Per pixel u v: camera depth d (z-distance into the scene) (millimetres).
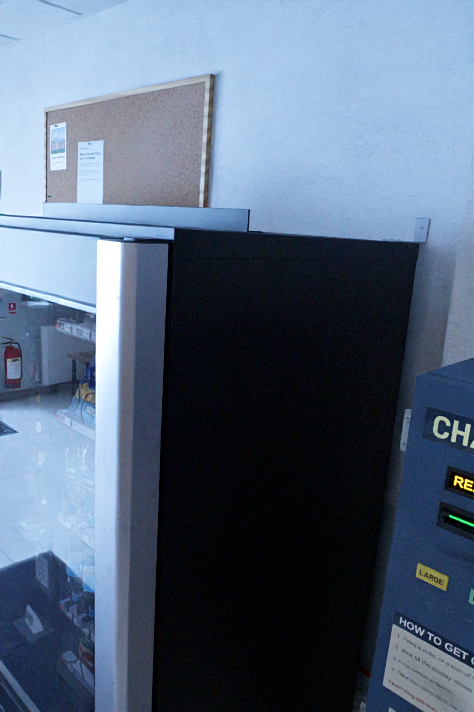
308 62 1635
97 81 2380
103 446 856
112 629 906
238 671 1168
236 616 1120
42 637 1602
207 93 1905
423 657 873
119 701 933
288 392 1091
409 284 1369
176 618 986
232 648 1133
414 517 858
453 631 832
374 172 1531
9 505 1486
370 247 1199
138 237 804
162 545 922
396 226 1505
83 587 1400
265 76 1752
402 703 910
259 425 1046
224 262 893
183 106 2004
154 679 985
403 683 904
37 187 2845
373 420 1376
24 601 1580
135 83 2203
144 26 2126
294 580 1257
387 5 1445
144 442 847
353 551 1446
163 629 966
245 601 1132
